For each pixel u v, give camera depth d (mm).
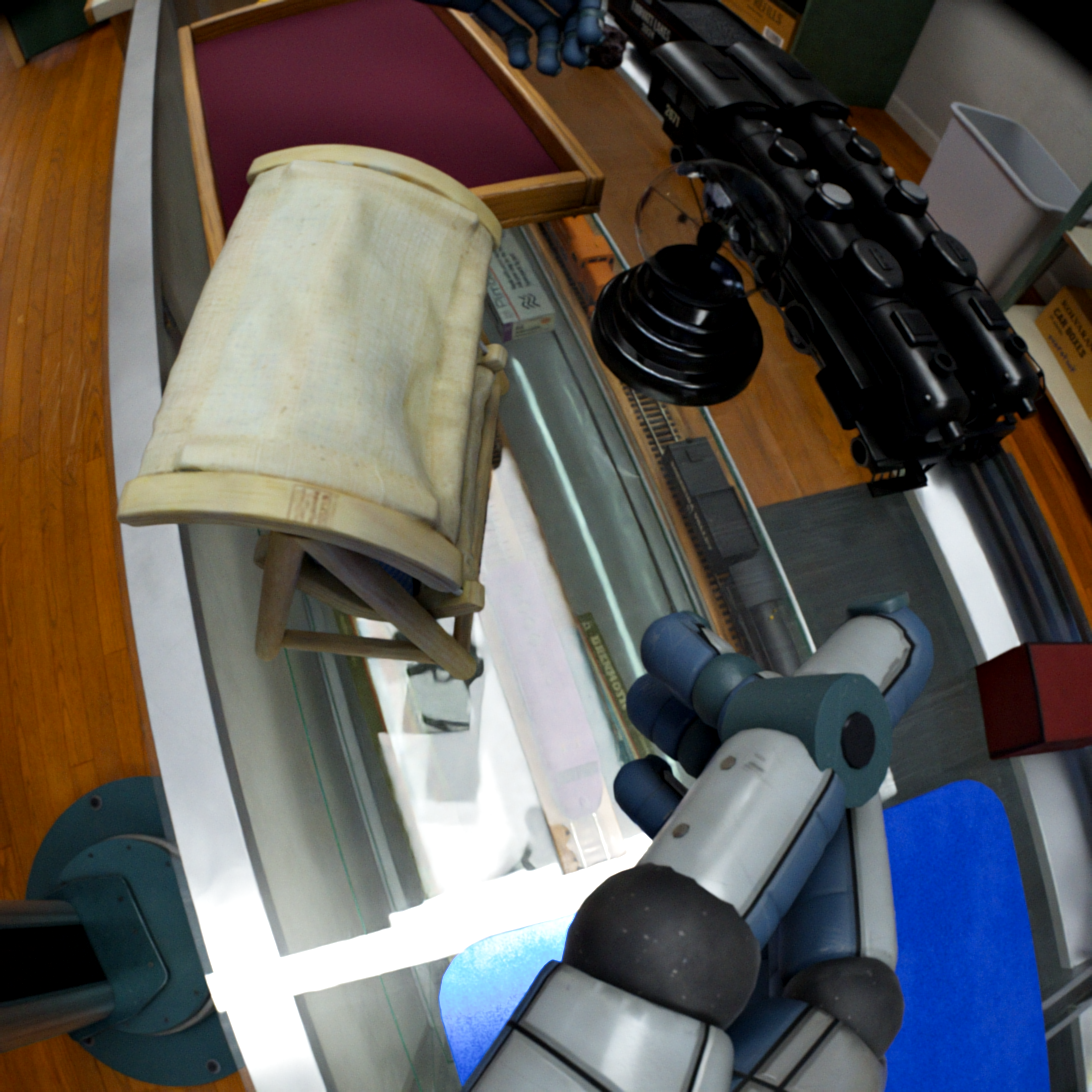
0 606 1328
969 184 1299
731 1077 75
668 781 165
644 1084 69
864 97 1784
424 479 228
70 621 1327
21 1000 778
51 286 1521
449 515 235
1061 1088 1178
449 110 434
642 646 145
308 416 206
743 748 91
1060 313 1327
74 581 1345
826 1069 75
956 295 331
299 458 203
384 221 234
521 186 385
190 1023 1087
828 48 1559
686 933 76
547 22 307
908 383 318
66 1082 1132
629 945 76
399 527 217
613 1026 72
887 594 106
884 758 93
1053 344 1398
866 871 96
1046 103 1205
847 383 355
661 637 141
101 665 1310
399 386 230
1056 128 1234
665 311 351
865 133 1787
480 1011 317
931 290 342
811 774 86
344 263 220
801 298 362
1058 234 1121
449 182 249
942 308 340
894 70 1640
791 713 91
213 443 196
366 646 328
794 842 83
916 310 315
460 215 250
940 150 1331
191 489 194
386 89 441
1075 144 1206
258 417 204
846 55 1586
